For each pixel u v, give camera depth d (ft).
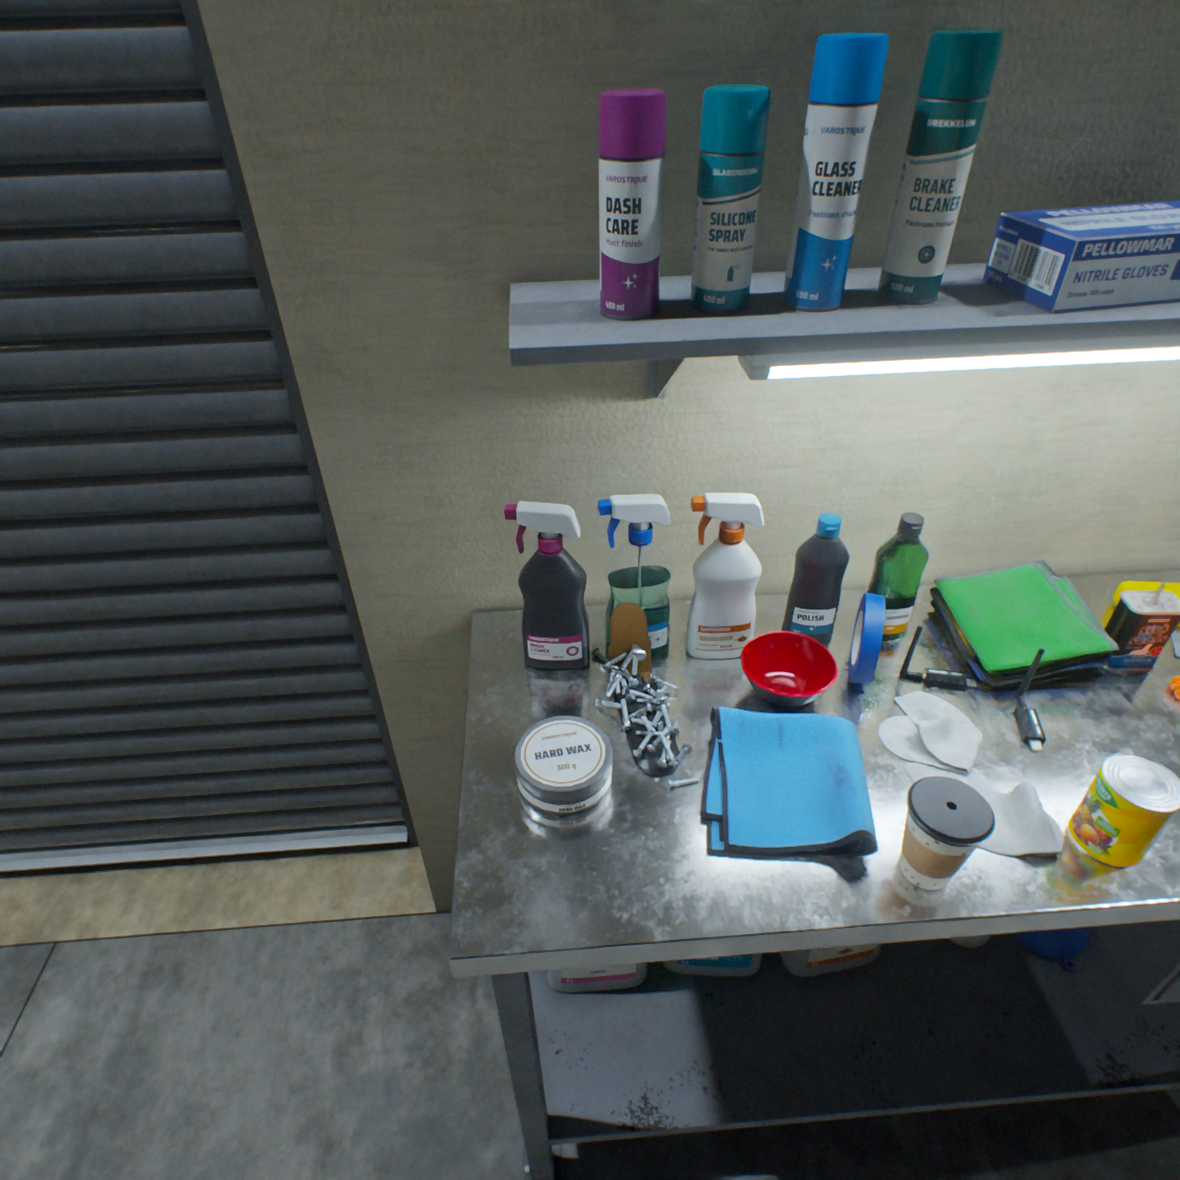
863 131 2.332
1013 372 3.396
